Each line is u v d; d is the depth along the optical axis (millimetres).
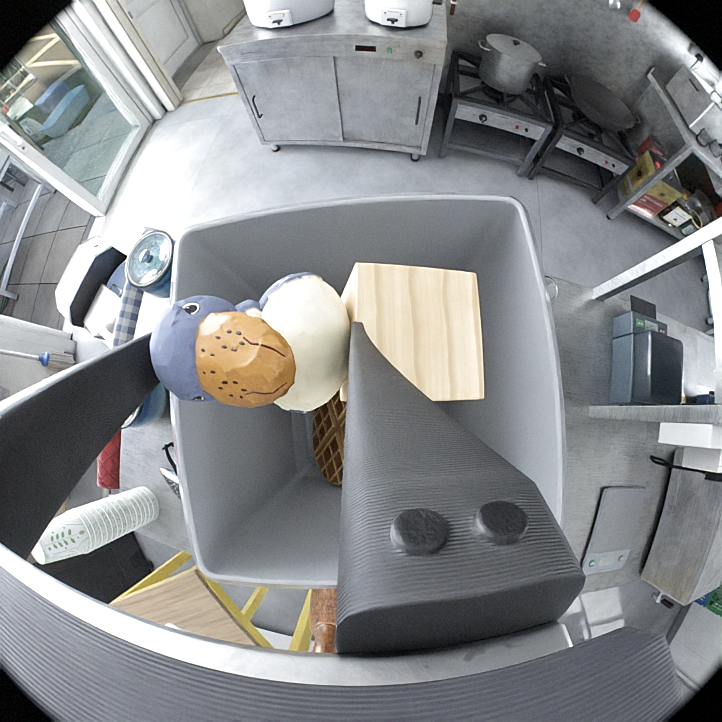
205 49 1827
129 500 519
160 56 1497
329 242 312
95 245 1319
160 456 608
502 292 310
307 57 921
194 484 247
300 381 91
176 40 1531
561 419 233
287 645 1286
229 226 259
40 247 1694
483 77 1095
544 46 936
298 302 90
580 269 1531
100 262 1335
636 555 546
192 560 1466
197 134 1695
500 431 342
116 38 842
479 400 403
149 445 611
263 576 231
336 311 96
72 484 55
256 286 397
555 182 1581
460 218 279
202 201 1636
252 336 74
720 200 1211
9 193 1836
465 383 103
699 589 324
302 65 968
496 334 337
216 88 1742
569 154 1599
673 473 539
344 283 419
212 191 1640
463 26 985
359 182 1608
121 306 642
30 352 1205
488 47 911
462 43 1111
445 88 1465
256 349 73
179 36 1527
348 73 1025
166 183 1665
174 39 1501
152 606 565
